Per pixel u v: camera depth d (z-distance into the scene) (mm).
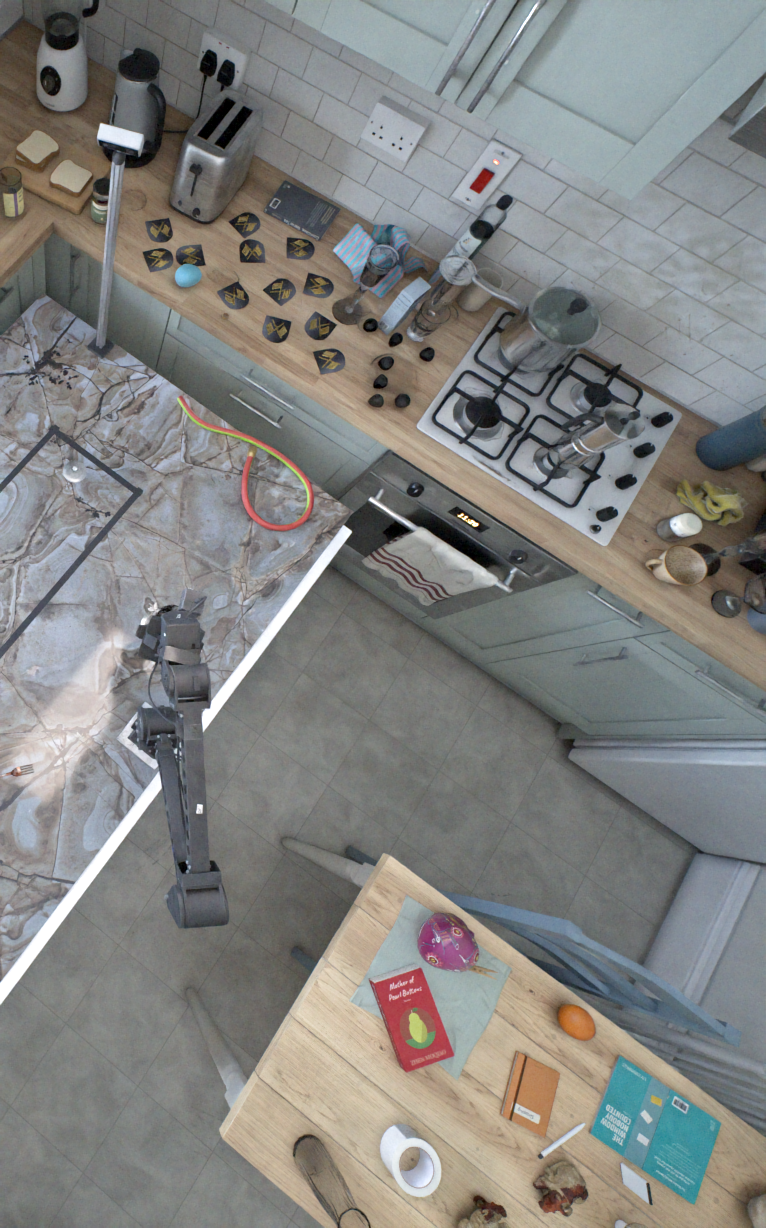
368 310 1612
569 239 1422
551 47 985
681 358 1472
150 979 2034
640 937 2082
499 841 2152
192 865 930
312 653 2309
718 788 1768
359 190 1634
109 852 1334
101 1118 1936
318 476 1906
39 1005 2012
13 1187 1889
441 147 1437
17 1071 1965
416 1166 1282
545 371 1505
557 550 1471
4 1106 1941
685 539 1463
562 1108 1312
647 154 1008
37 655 1436
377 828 2158
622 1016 1532
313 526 1523
